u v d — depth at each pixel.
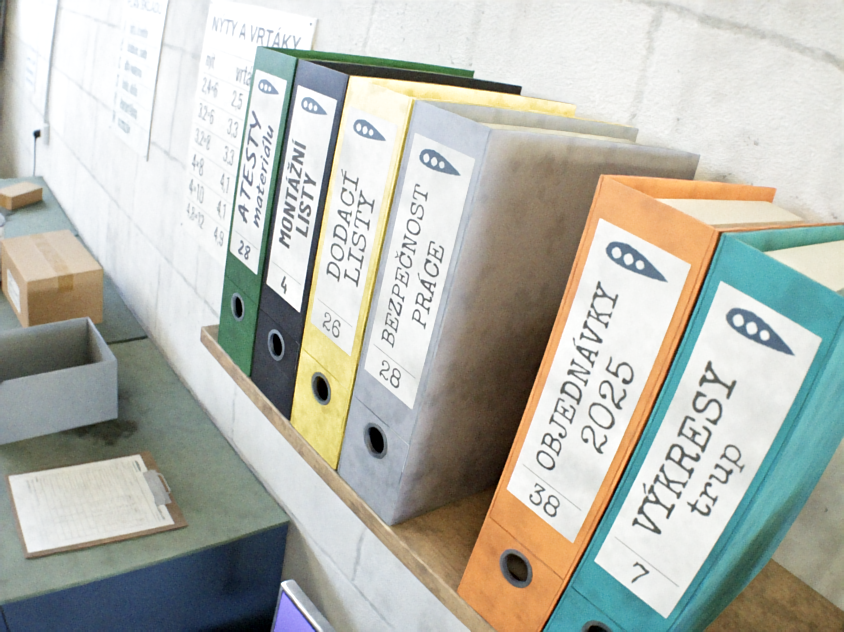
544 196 0.469
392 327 0.507
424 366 0.487
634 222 0.345
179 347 1.621
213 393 1.500
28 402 1.259
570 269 0.533
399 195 0.482
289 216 0.594
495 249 0.463
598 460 0.382
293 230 0.592
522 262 0.489
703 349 0.323
